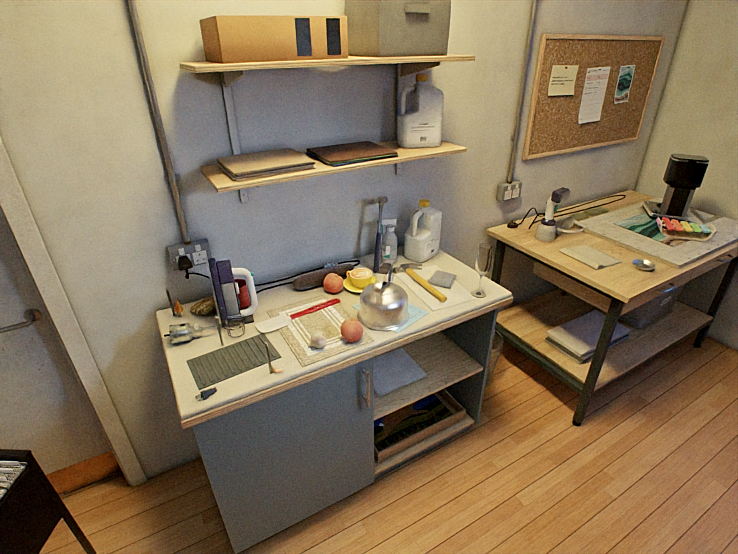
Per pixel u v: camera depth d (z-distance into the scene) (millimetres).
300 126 1641
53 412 1723
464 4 1763
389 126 1837
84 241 1432
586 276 1917
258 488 1505
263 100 1531
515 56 2013
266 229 1756
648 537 1720
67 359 1663
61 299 1458
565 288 2126
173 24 1297
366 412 1626
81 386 1641
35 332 1560
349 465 1720
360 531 1773
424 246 1921
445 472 2015
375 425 2124
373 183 1922
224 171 1435
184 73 1370
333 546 1719
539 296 2895
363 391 1564
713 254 2099
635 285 1842
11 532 1234
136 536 1751
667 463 2026
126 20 1233
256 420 1360
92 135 1315
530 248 2176
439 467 2039
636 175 3010
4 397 1599
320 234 1897
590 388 2098
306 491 1653
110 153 1361
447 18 1450
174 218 1552
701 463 2019
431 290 1708
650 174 2960
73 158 1315
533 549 1695
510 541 1725
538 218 2534
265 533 1639
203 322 1567
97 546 1712
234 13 1366
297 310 1623
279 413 1398
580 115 2409
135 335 1666
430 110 1647
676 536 1719
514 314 2711
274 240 1796
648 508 1831
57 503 1430
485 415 2319
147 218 1504
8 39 1119
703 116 2584
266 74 1498
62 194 1341
